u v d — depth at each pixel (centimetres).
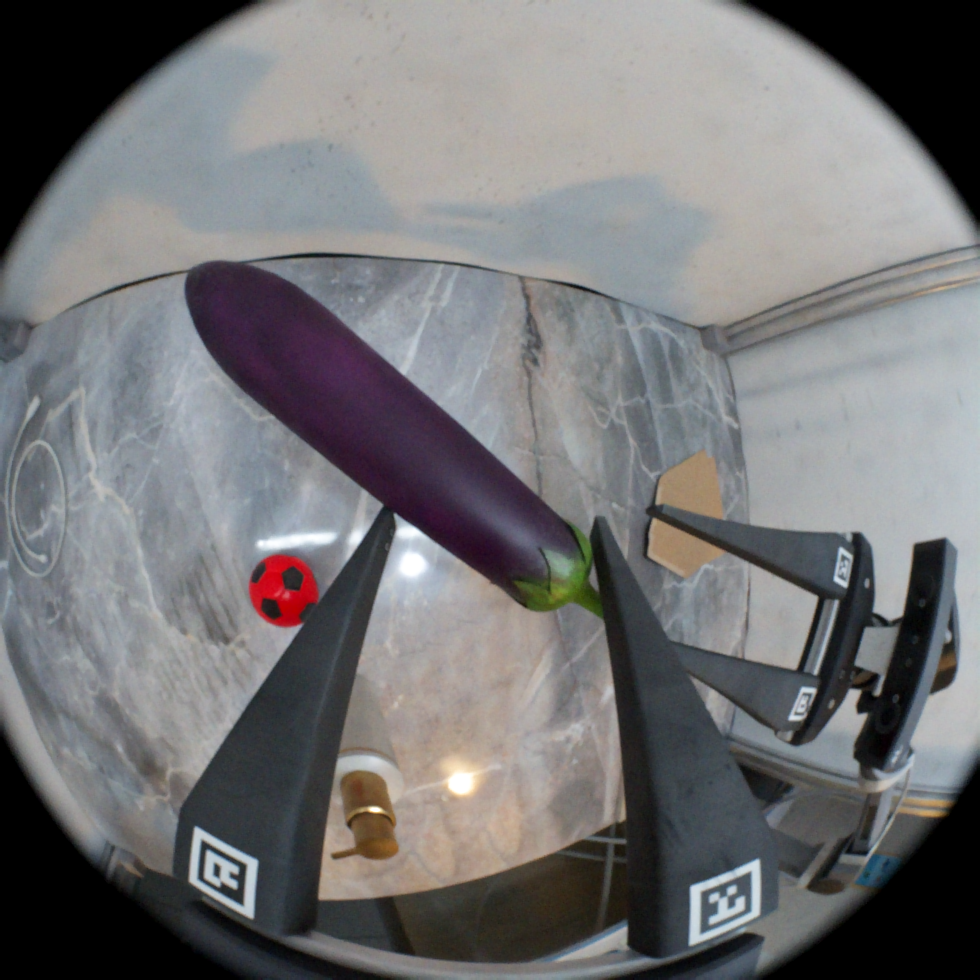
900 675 8.3
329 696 7.4
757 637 55.2
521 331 40.9
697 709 7.0
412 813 31.9
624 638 9.0
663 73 10.2
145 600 23.1
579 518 42.4
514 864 36.2
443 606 35.6
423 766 33.2
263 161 16.1
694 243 32.3
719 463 54.8
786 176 16.8
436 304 36.9
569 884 77.7
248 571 28.3
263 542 29.1
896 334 25.9
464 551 11.5
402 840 30.7
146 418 24.0
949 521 20.7
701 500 51.6
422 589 34.9
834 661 12.6
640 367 48.3
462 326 38.0
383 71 10.9
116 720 18.2
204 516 26.8
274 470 29.9
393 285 35.1
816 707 12.2
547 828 38.7
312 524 31.2
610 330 46.6
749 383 55.7
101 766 14.2
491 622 37.5
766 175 18.0
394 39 8.0
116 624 20.9
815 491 45.0
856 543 14.0
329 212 25.8
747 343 50.8
